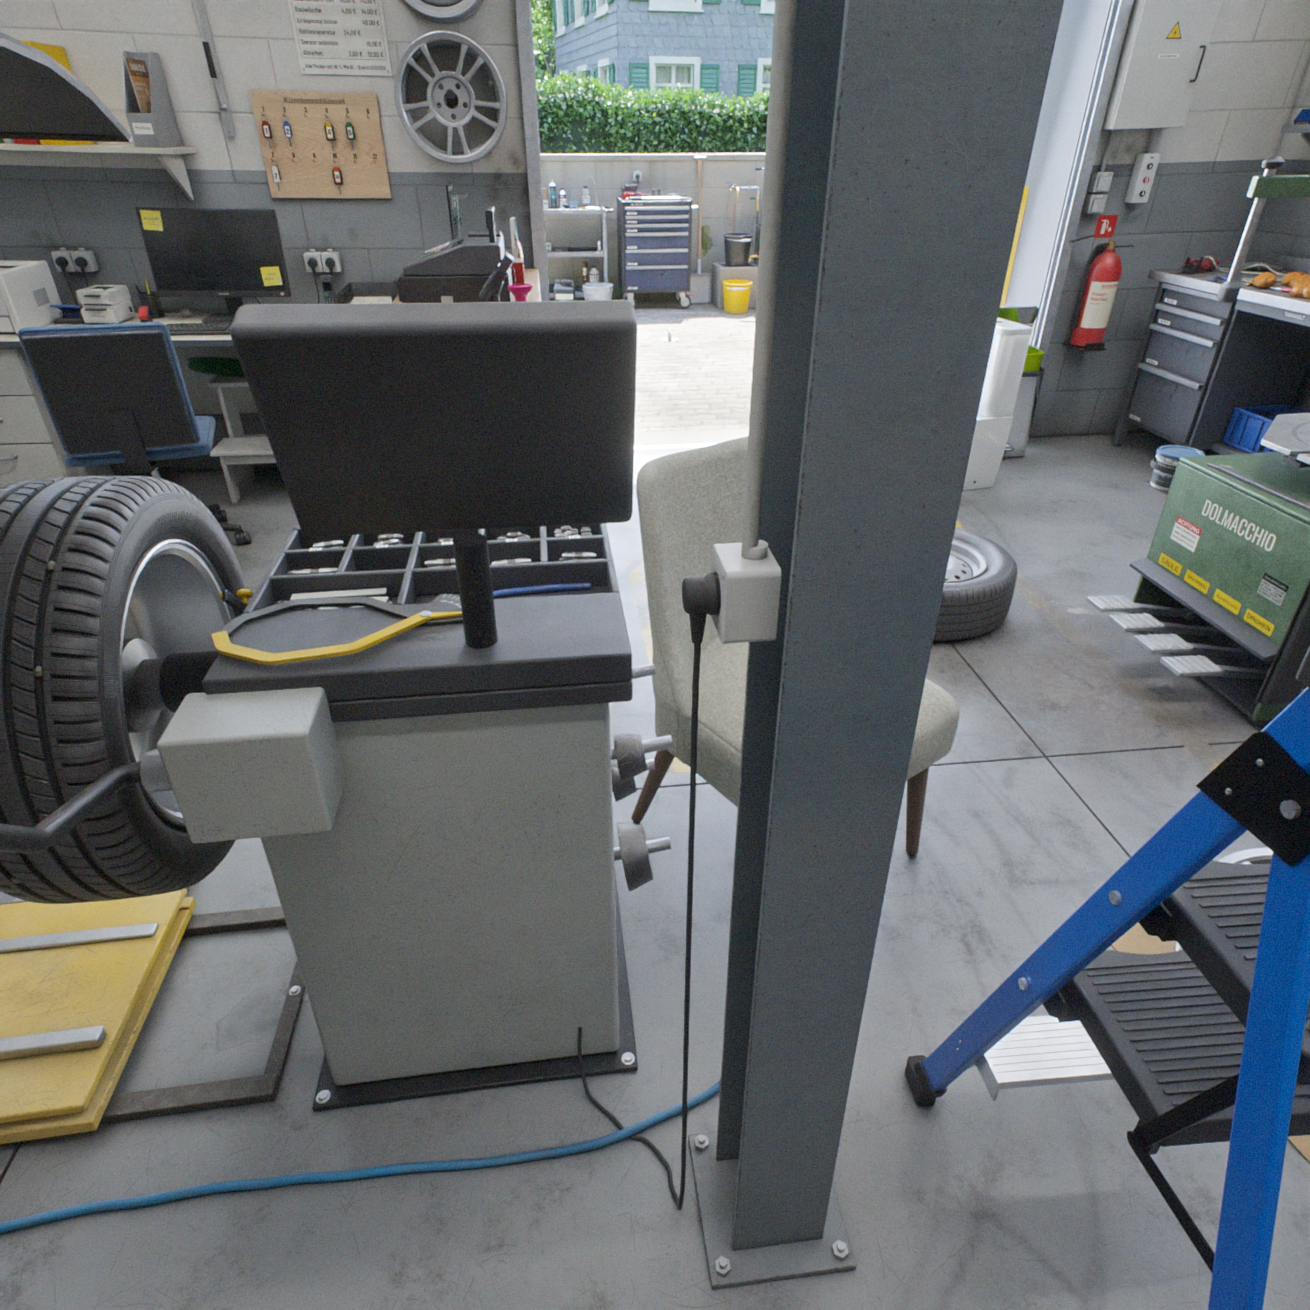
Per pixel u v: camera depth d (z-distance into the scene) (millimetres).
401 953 1401
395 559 1460
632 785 1659
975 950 1822
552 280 8458
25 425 3598
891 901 1935
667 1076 1580
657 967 1782
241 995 1731
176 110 3620
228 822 1089
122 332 2933
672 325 7620
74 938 1733
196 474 4308
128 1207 1396
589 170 8028
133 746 1493
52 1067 1512
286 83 3616
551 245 8302
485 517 1124
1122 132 4108
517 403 1004
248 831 1100
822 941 996
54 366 2915
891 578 760
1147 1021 1119
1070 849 2078
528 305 961
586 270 8319
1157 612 2838
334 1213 1390
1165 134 4137
